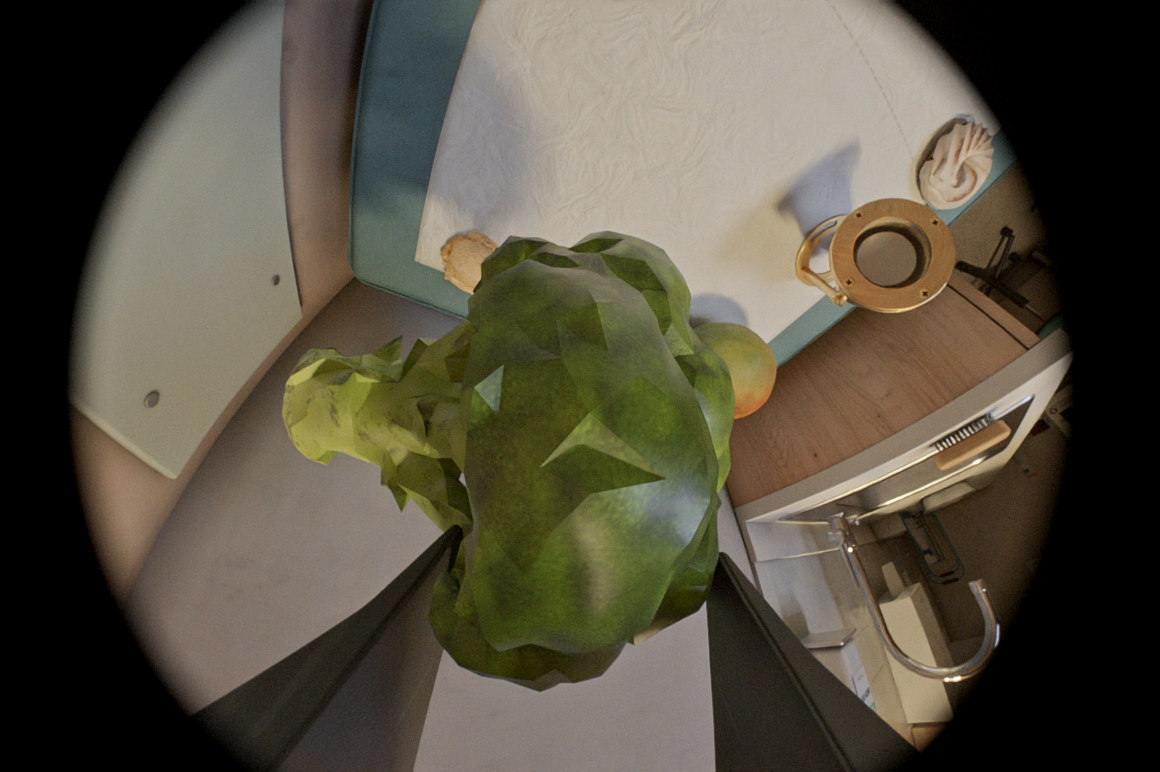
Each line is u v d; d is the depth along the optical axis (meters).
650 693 0.228
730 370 0.289
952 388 0.238
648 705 0.219
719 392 0.057
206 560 0.133
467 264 0.264
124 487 0.093
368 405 0.090
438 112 0.182
